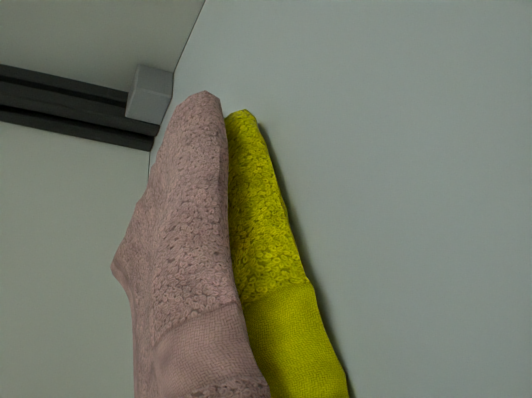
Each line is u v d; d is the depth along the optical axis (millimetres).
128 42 380
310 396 100
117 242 376
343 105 134
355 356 107
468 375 76
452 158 91
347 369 109
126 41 379
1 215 337
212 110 161
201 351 101
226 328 104
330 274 124
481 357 74
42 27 351
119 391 306
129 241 214
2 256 319
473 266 81
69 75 400
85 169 402
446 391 80
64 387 289
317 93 150
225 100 245
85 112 391
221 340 102
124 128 415
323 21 156
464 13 93
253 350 116
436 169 95
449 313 84
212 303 108
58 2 334
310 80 157
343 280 118
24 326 299
